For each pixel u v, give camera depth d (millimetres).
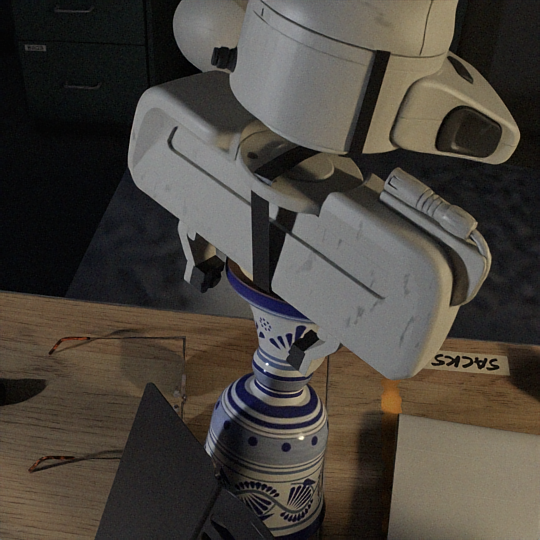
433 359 666
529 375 659
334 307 335
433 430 588
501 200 1049
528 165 2391
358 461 583
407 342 315
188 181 365
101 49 2017
